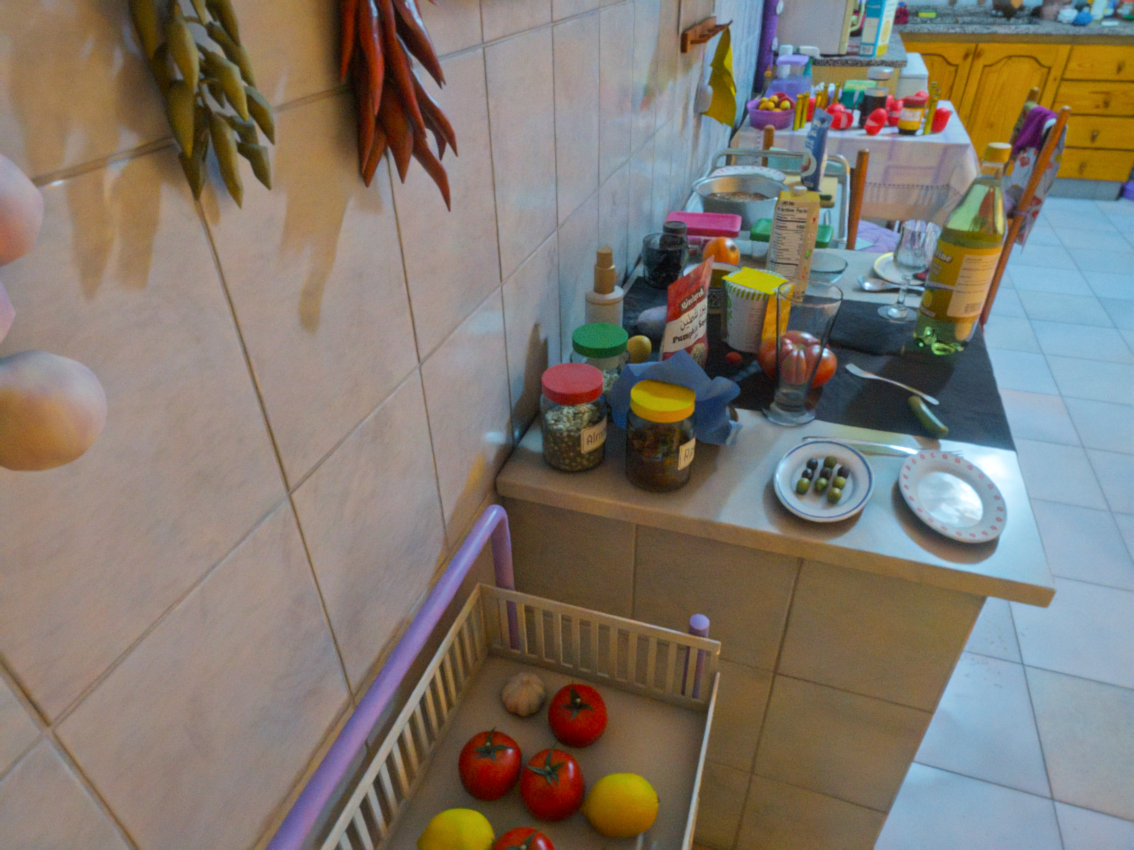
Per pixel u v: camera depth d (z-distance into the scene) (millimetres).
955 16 4381
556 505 911
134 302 379
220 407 450
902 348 1173
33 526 347
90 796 406
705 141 2122
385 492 665
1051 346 2780
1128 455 2200
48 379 295
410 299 651
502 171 793
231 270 440
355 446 604
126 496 395
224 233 430
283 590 543
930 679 893
